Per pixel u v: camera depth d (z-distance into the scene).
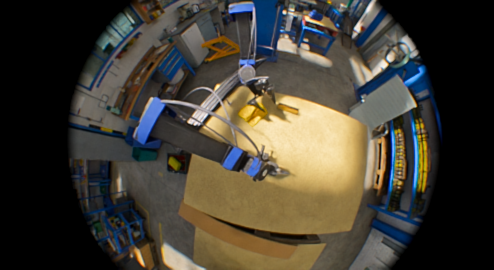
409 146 0.684
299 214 0.441
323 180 0.466
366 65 1.664
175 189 1.328
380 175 1.057
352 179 0.451
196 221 0.620
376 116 0.711
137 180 1.374
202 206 0.470
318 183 0.465
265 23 1.004
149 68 0.769
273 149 0.509
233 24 2.107
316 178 0.471
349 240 0.980
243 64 0.349
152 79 1.122
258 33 1.217
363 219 1.038
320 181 0.466
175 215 1.244
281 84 1.548
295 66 1.620
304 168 0.484
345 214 0.413
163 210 1.260
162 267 0.919
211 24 1.338
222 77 1.632
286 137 0.516
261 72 1.611
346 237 1.009
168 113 0.202
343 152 0.484
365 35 1.251
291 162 0.493
